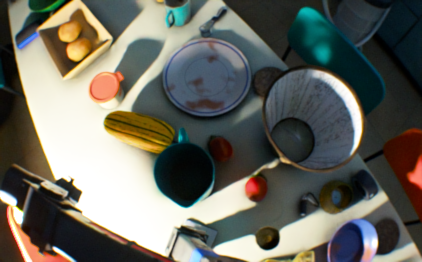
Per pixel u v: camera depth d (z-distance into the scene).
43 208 0.258
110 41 0.762
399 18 1.319
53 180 1.427
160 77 0.778
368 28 1.314
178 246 0.462
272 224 0.641
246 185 0.632
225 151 0.638
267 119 0.603
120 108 0.751
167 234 0.639
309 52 0.847
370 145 1.447
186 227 0.525
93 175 0.691
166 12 0.797
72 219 0.254
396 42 1.465
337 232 0.597
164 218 0.653
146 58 0.801
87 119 0.743
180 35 0.824
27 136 1.521
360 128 0.516
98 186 0.681
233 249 0.624
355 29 1.351
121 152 0.710
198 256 0.356
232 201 0.663
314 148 0.688
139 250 0.248
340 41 0.707
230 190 0.672
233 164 0.693
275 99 0.606
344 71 0.757
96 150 0.713
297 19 0.806
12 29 0.891
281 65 0.782
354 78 0.735
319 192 0.661
